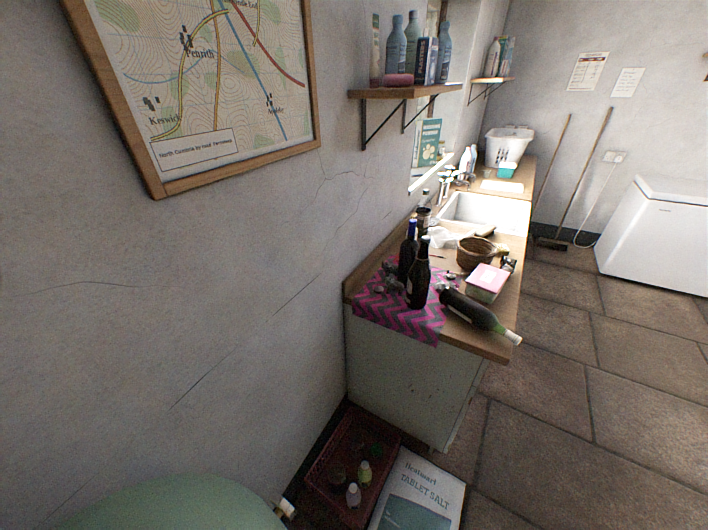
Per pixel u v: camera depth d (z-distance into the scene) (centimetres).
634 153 251.2
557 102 260.9
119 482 50.1
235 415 74.8
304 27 55.9
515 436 148.4
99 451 45.5
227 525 34.2
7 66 27.2
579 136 264.9
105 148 35.4
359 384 143.0
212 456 71.1
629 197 247.9
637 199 231.5
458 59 184.9
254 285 66.3
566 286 250.9
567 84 251.2
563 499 125.7
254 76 49.8
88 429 43.0
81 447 42.9
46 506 41.0
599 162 267.1
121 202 38.5
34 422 36.9
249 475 89.5
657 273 236.5
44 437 38.4
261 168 58.2
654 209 216.6
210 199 50.4
